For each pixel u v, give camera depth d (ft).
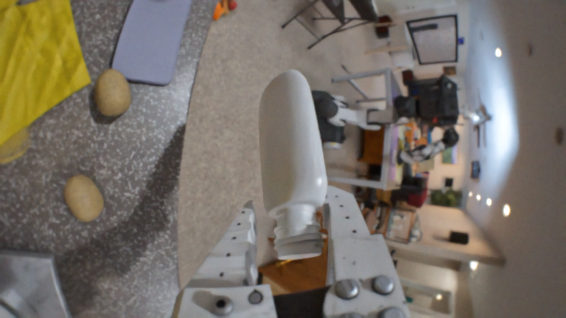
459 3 7.075
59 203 0.404
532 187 2.812
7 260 0.186
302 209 0.291
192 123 3.608
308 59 6.060
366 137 8.905
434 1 8.136
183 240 3.529
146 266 0.641
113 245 0.550
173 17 0.624
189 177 3.625
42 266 0.288
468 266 8.084
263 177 0.375
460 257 5.207
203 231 3.855
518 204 3.635
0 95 0.201
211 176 3.968
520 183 3.702
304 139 0.334
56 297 0.297
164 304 0.675
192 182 3.673
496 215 5.721
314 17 6.273
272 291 4.423
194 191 3.708
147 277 0.638
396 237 7.645
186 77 0.748
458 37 10.282
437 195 17.071
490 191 7.303
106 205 0.544
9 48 0.191
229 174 4.277
